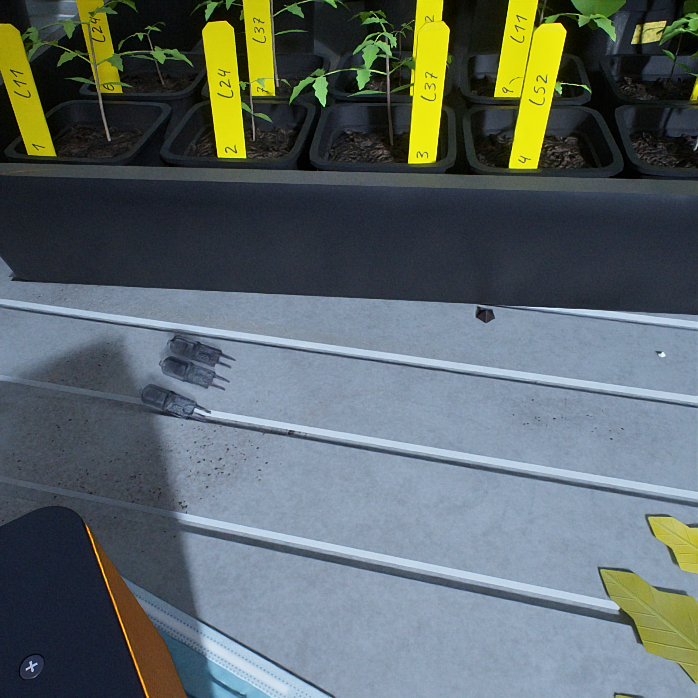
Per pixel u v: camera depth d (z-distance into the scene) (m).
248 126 0.459
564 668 0.252
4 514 0.313
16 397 0.370
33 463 0.335
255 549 0.294
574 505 0.304
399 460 0.327
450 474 0.319
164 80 0.521
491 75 0.505
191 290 0.435
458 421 0.344
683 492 0.308
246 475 0.324
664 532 0.290
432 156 0.389
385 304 0.416
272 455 0.332
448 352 0.382
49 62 0.502
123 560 0.293
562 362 0.372
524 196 0.322
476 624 0.266
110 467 0.331
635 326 0.391
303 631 0.266
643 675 0.249
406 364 0.381
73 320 0.418
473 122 0.427
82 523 0.186
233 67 0.373
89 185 0.351
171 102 0.474
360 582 0.281
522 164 0.379
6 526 0.186
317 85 0.375
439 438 0.336
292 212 0.366
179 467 0.329
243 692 0.250
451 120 0.417
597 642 0.258
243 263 0.405
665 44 0.542
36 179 0.353
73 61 0.532
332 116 0.439
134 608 0.209
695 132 0.421
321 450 0.333
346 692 0.249
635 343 0.381
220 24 0.356
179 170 0.351
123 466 0.331
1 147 0.448
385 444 0.338
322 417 0.349
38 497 0.324
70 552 0.179
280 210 0.347
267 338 0.400
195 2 0.773
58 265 0.428
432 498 0.310
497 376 0.371
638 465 0.319
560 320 0.398
